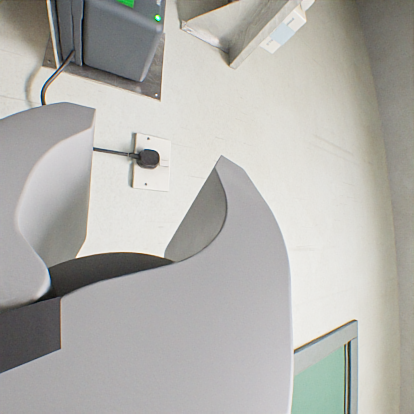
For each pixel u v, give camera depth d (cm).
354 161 92.1
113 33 29.3
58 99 33.8
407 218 106.6
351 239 82.6
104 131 37.5
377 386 85.7
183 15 49.9
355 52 113.4
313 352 60.3
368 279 88.0
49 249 6.2
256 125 59.3
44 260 5.6
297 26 48.4
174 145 44.8
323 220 72.6
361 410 76.6
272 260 5.5
